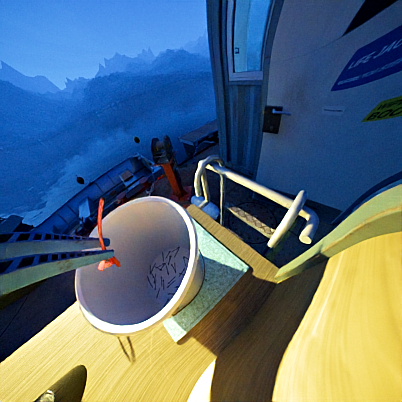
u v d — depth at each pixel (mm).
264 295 339
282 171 1092
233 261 419
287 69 557
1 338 998
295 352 94
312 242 1104
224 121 1555
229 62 985
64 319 354
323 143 731
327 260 159
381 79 460
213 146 2668
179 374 242
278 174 1137
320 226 1181
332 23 435
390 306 67
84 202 2792
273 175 1176
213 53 1009
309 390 75
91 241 142
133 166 3495
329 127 641
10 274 72
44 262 84
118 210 299
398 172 602
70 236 125
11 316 1093
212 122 4048
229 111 1443
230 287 370
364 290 79
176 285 396
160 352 277
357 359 66
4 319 1091
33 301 1138
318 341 84
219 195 1727
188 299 274
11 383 299
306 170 950
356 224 107
